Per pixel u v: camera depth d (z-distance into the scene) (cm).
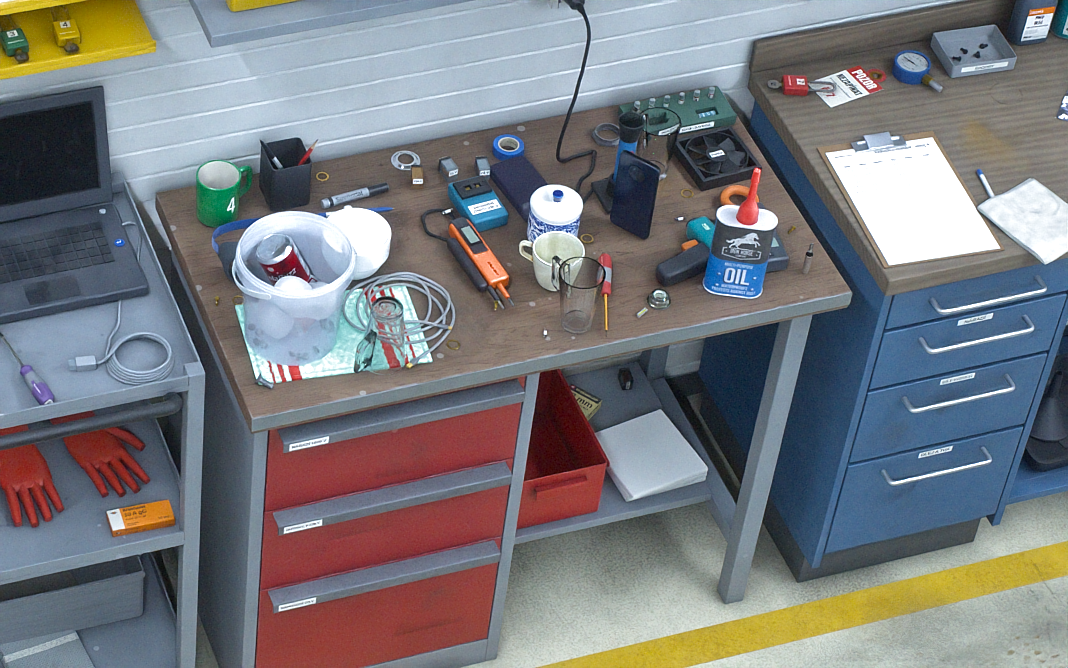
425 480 508.8
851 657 556.9
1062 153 526.5
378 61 511.2
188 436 483.9
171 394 473.4
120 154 508.2
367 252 504.7
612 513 554.7
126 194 505.9
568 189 505.7
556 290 499.3
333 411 481.9
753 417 572.3
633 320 495.8
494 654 552.9
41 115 490.4
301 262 484.3
